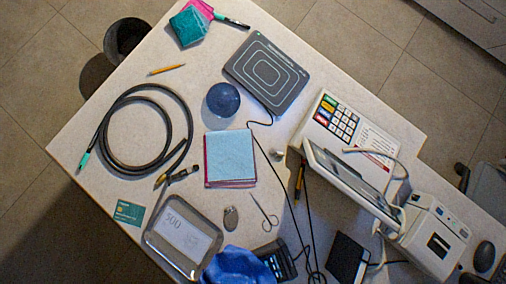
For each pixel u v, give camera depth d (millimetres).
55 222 1701
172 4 2112
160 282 1623
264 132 1028
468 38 2070
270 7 2117
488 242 1050
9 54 1987
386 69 1997
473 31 1916
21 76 1945
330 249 925
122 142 1011
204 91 1066
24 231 1684
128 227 935
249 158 991
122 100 1033
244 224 943
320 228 942
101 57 1992
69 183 1763
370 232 940
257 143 1017
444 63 2015
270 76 1068
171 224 934
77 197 1742
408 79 1979
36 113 1879
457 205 1106
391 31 2077
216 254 889
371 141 989
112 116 1035
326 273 906
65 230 1690
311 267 910
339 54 2023
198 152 1005
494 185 1375
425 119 1903
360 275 783
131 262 1649
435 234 967
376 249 1061
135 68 1086
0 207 1718
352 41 2052
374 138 995
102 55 1996
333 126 988
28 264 1637
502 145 1861
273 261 870
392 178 989
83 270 1634
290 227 942
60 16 2072
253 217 949
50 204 1728
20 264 1636
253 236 933
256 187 976
